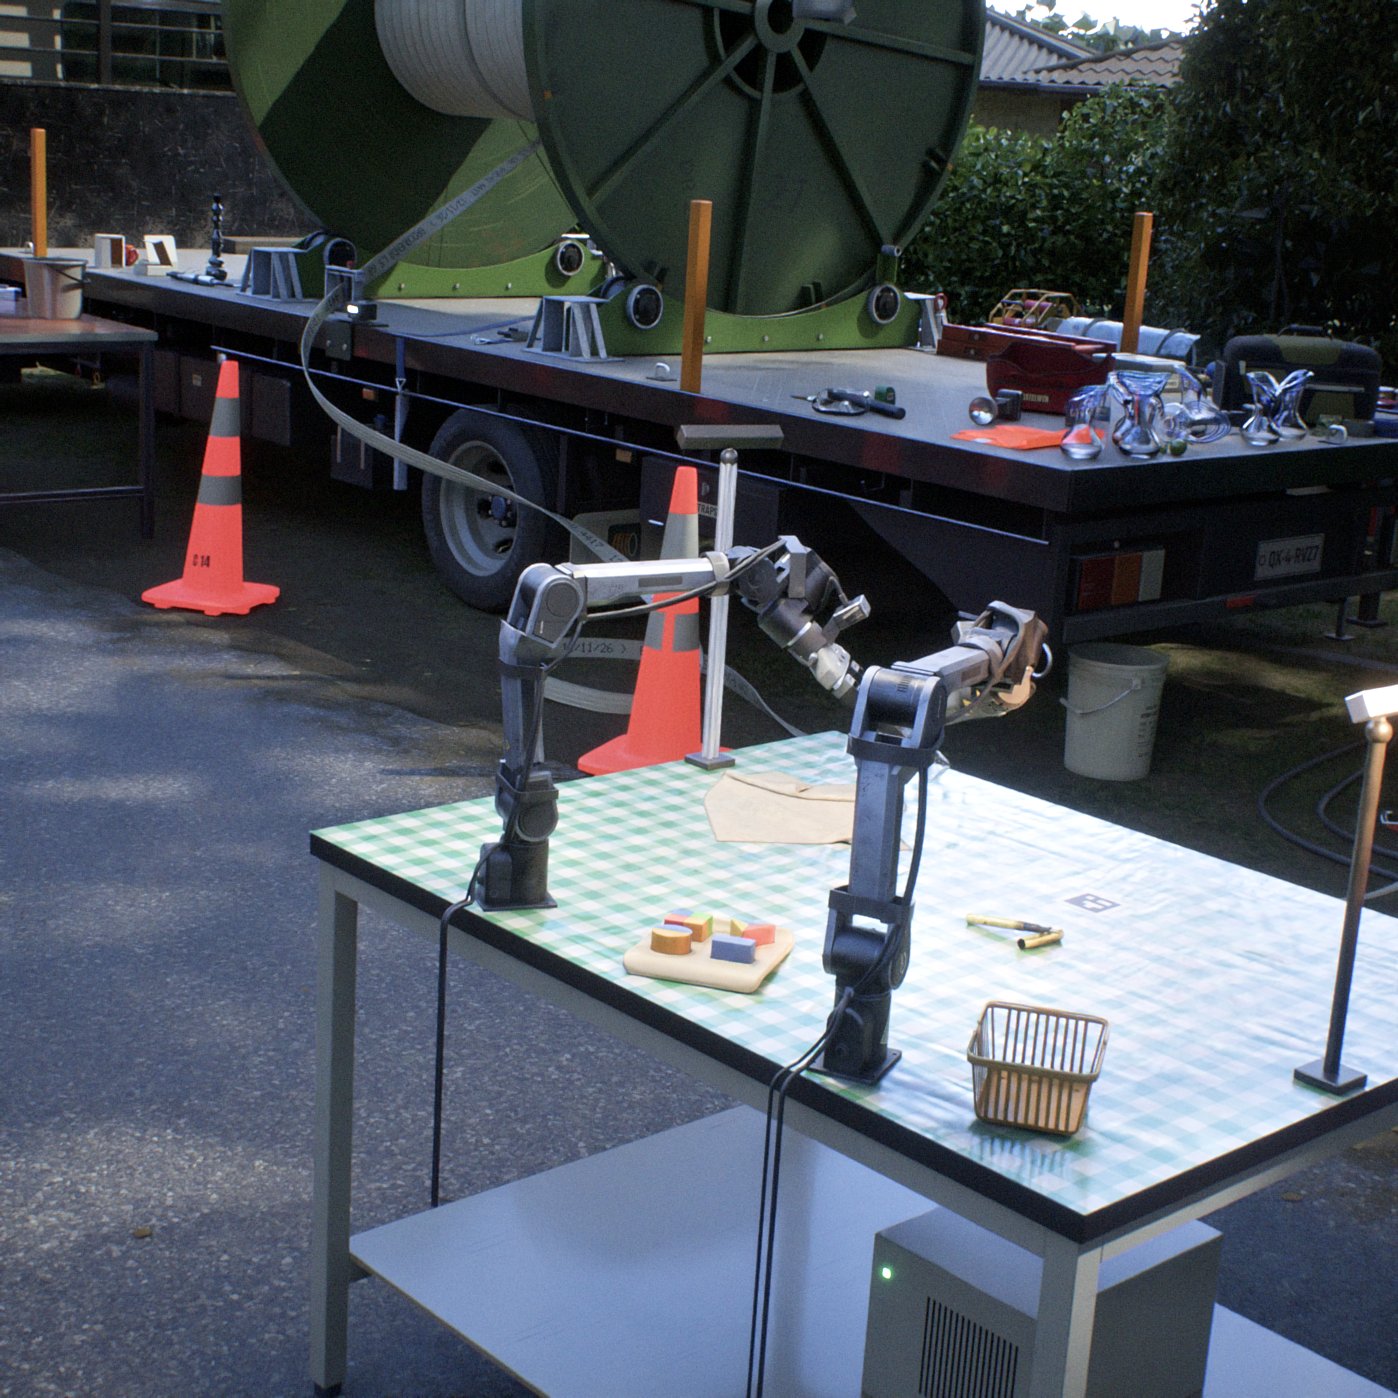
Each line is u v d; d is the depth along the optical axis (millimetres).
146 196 12173
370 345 8825
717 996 2686
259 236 12674
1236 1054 2611
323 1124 3278
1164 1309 3007
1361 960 2939
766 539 7345
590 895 3001
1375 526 10176
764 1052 2534
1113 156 16977
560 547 8341
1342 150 12881
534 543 8277
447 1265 3326
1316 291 12913
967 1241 3000
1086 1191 2250
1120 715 6820
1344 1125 2538
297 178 9787
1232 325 12908
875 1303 3024
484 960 2924
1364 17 13036
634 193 8424
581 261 10816
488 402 9034
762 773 3599
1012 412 7322
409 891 3016
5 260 11199
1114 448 6828
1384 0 12534
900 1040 2591
